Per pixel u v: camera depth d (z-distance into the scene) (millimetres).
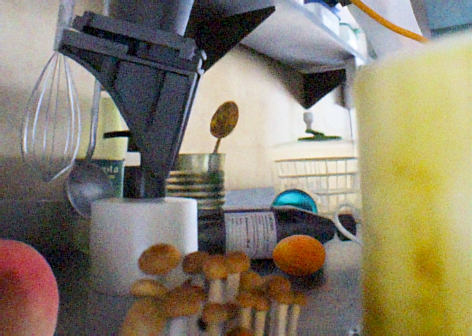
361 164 91
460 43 75
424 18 4744
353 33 1462
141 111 300
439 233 65
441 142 71
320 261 397
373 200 82
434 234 66
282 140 1233
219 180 657
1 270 159
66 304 308
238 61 1099
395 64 83
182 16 329
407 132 76
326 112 1637
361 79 94
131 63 306
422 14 4770
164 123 299
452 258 62
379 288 74
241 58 1117
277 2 862
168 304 131
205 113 918
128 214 263
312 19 985
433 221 67
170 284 166
